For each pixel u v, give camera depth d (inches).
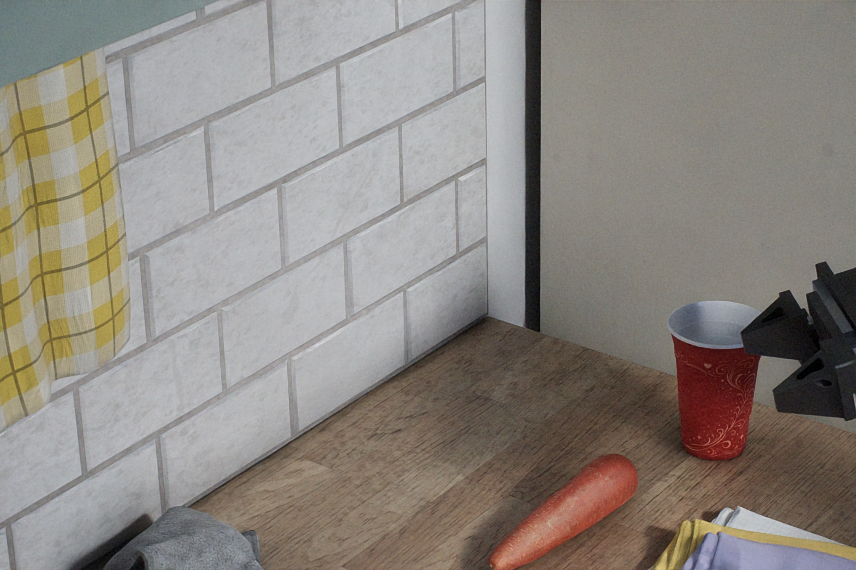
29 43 37.24
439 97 70.87
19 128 52.92
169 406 63.80
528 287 78.81
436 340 74.40
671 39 70.42
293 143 65.35
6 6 36.60
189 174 61.89
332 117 66.56
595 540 63.75
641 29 71.00
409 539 64.00
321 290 68.36
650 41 70.96
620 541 63.67
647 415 70.31
